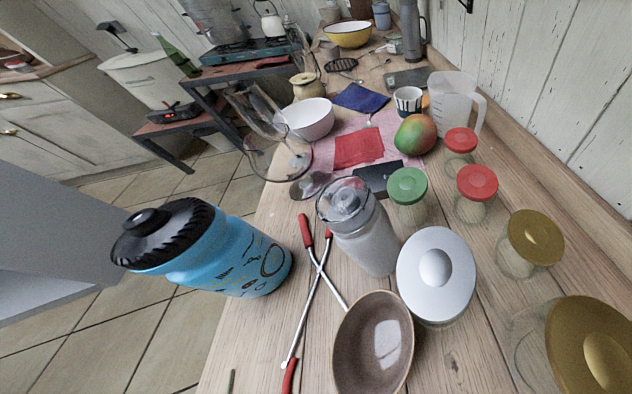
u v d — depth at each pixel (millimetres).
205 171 1649
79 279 957
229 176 1598
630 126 259
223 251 219
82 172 1527
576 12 287
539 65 372
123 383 811
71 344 904
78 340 913
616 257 299
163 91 1324
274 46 1444
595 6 263
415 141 435
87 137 1404
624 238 281
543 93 379
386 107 657
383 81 800
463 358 240
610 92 271
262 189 1492
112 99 1447
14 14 1125
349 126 587
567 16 300
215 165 1695
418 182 314
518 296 282
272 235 360
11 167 877
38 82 1168
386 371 228
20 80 1128
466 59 634
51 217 936
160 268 179
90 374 833
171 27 1460
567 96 334
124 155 1554
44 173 1457
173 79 1340
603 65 271
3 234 811
